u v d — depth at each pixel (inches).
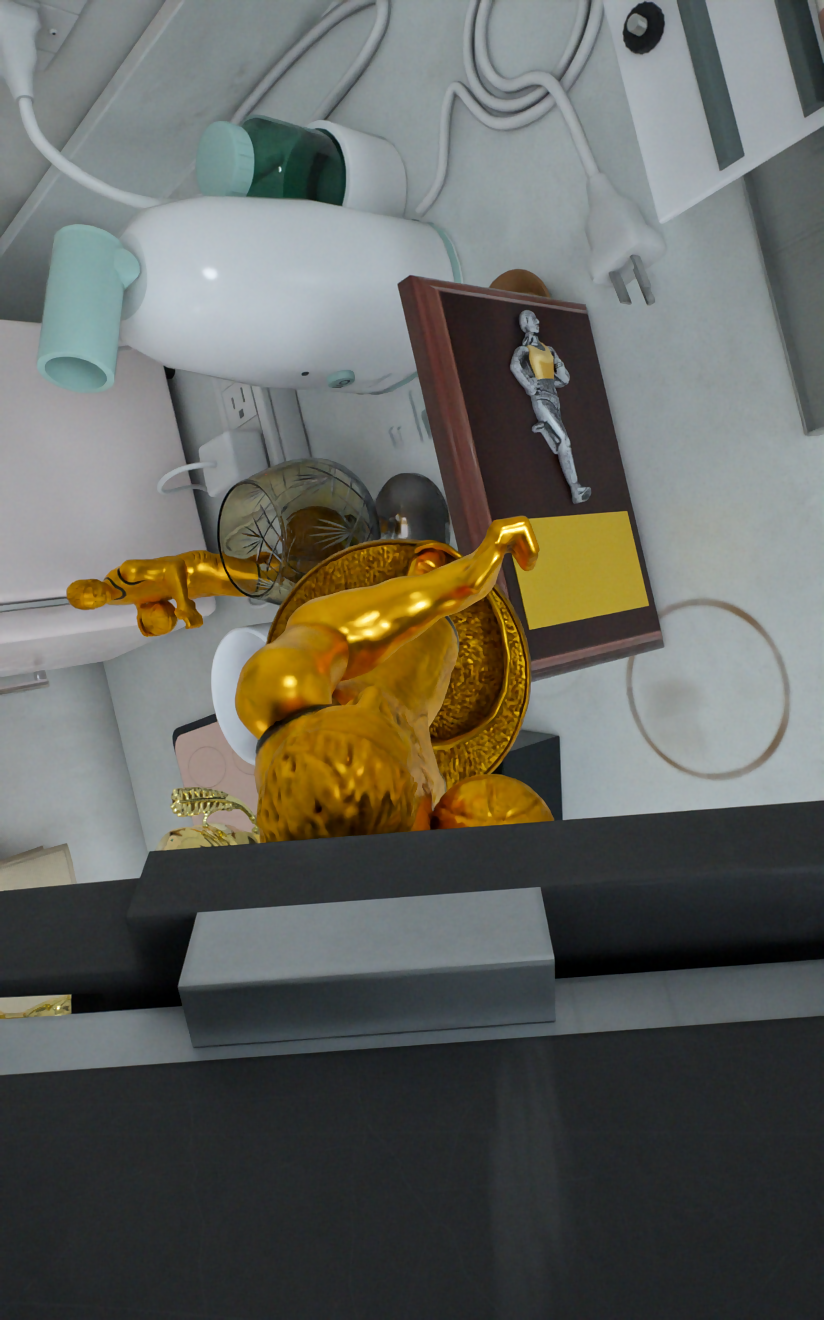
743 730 18.88
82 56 23.80
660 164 14.55
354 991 2.33
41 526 26.38
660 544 19.54
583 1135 2.09
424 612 5.86
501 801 6.02
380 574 10.58
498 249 21.23
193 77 24.79
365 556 10.57
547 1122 2.12
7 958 2.71
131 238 18.32
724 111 13.63
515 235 20.86
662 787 20.38
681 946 2.63
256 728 5.02
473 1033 2.38
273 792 3.94
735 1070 2.20
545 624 16.95
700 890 2.54
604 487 18.86
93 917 2.83
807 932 2.61
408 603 5.82
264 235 18.64
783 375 17.29
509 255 21.05
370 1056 2.31
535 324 17.78
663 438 19.13
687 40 13.75
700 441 18.59
